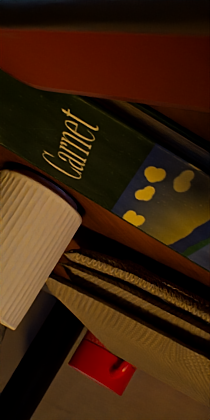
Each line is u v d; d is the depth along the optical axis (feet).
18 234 1.599
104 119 1.010
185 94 0.389
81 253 1.819
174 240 1.370
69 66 0.440
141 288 1.751
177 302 1.707
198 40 0.333
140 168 1.111
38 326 3.598
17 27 0.196
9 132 1.329
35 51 0.448
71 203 1.698
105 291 1.791
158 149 1.000
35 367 2.949
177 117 0.984
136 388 3.134
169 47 0.353
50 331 2.998
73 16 0.171
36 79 0.489
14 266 1.590
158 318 1.727
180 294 1.715
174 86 0.387
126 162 1.122
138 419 3.048
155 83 0.397
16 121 1.245
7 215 1.610
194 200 1.106
